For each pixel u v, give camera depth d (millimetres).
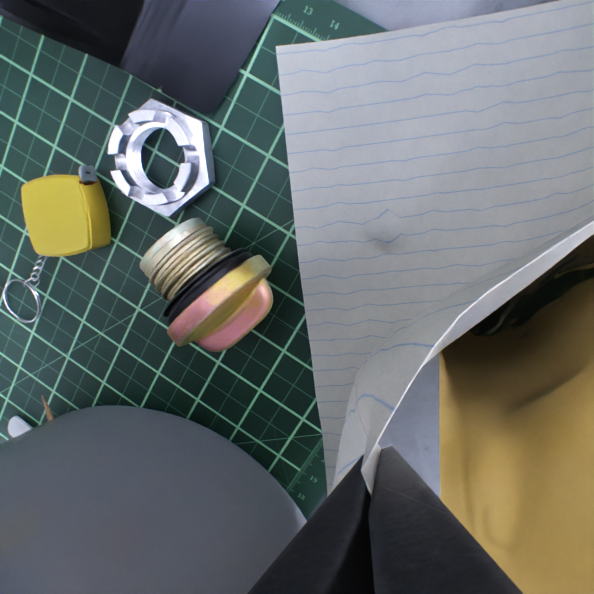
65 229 247
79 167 243
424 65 202
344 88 209
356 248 219
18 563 153
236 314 218
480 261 207
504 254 198
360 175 213
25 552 158
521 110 196
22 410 307
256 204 236
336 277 225
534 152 194
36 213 250
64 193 243
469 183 207
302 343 245
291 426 257
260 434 263
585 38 185
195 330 205
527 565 108
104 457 215
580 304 162
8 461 208
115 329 274
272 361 252
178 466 225
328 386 245
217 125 233
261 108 226
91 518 179
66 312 281
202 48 217
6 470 200
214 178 237
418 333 63
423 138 208
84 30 199
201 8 210
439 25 198
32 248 278
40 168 266
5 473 197
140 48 214
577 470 120
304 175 216
